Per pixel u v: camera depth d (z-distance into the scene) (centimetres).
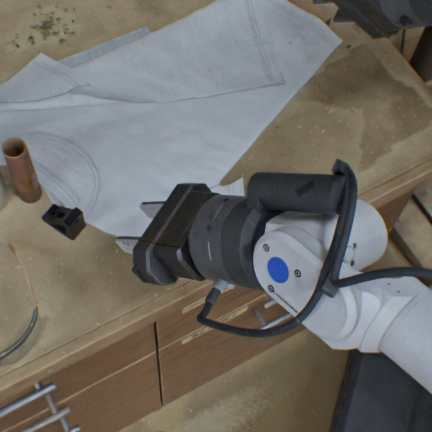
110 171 100.3
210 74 107.7
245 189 100.3
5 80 106.4
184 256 74.3
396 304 59.4
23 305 91.9
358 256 66.0
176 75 106.9
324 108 106.6
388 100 107.7
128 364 122.1
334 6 114.9
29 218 97.2
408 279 61.6
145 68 107.2
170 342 124.1
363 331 60.2
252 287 70.4
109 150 101.7
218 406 173.3
